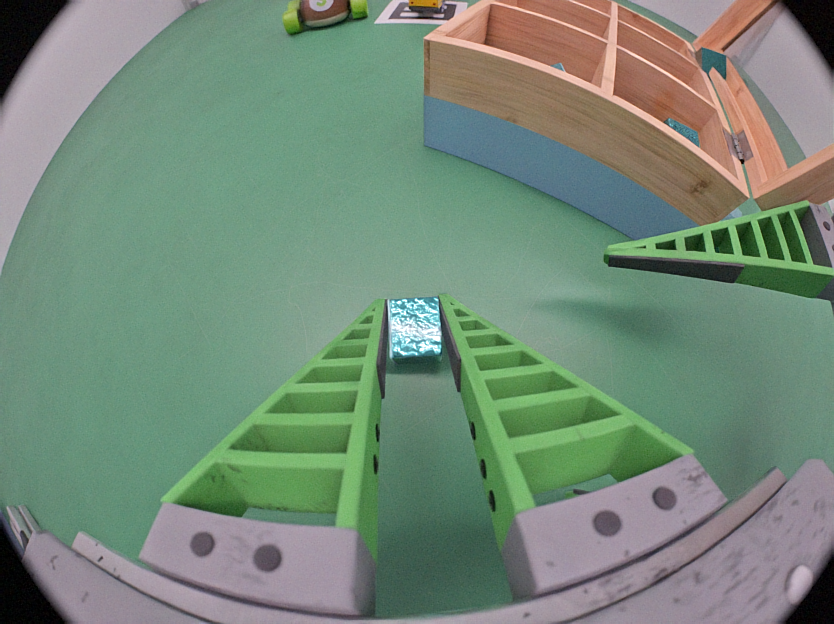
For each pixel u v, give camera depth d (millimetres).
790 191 57
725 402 119
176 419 119
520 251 143
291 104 180
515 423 60
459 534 108
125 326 133
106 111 227
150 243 149
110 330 132
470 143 146
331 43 209
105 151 190
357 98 178
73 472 102
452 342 87
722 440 113
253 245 146
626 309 135
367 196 153
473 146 148
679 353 128
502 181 155
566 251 143
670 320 133
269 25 240
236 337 132
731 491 102
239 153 167
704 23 279
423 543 107
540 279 139
